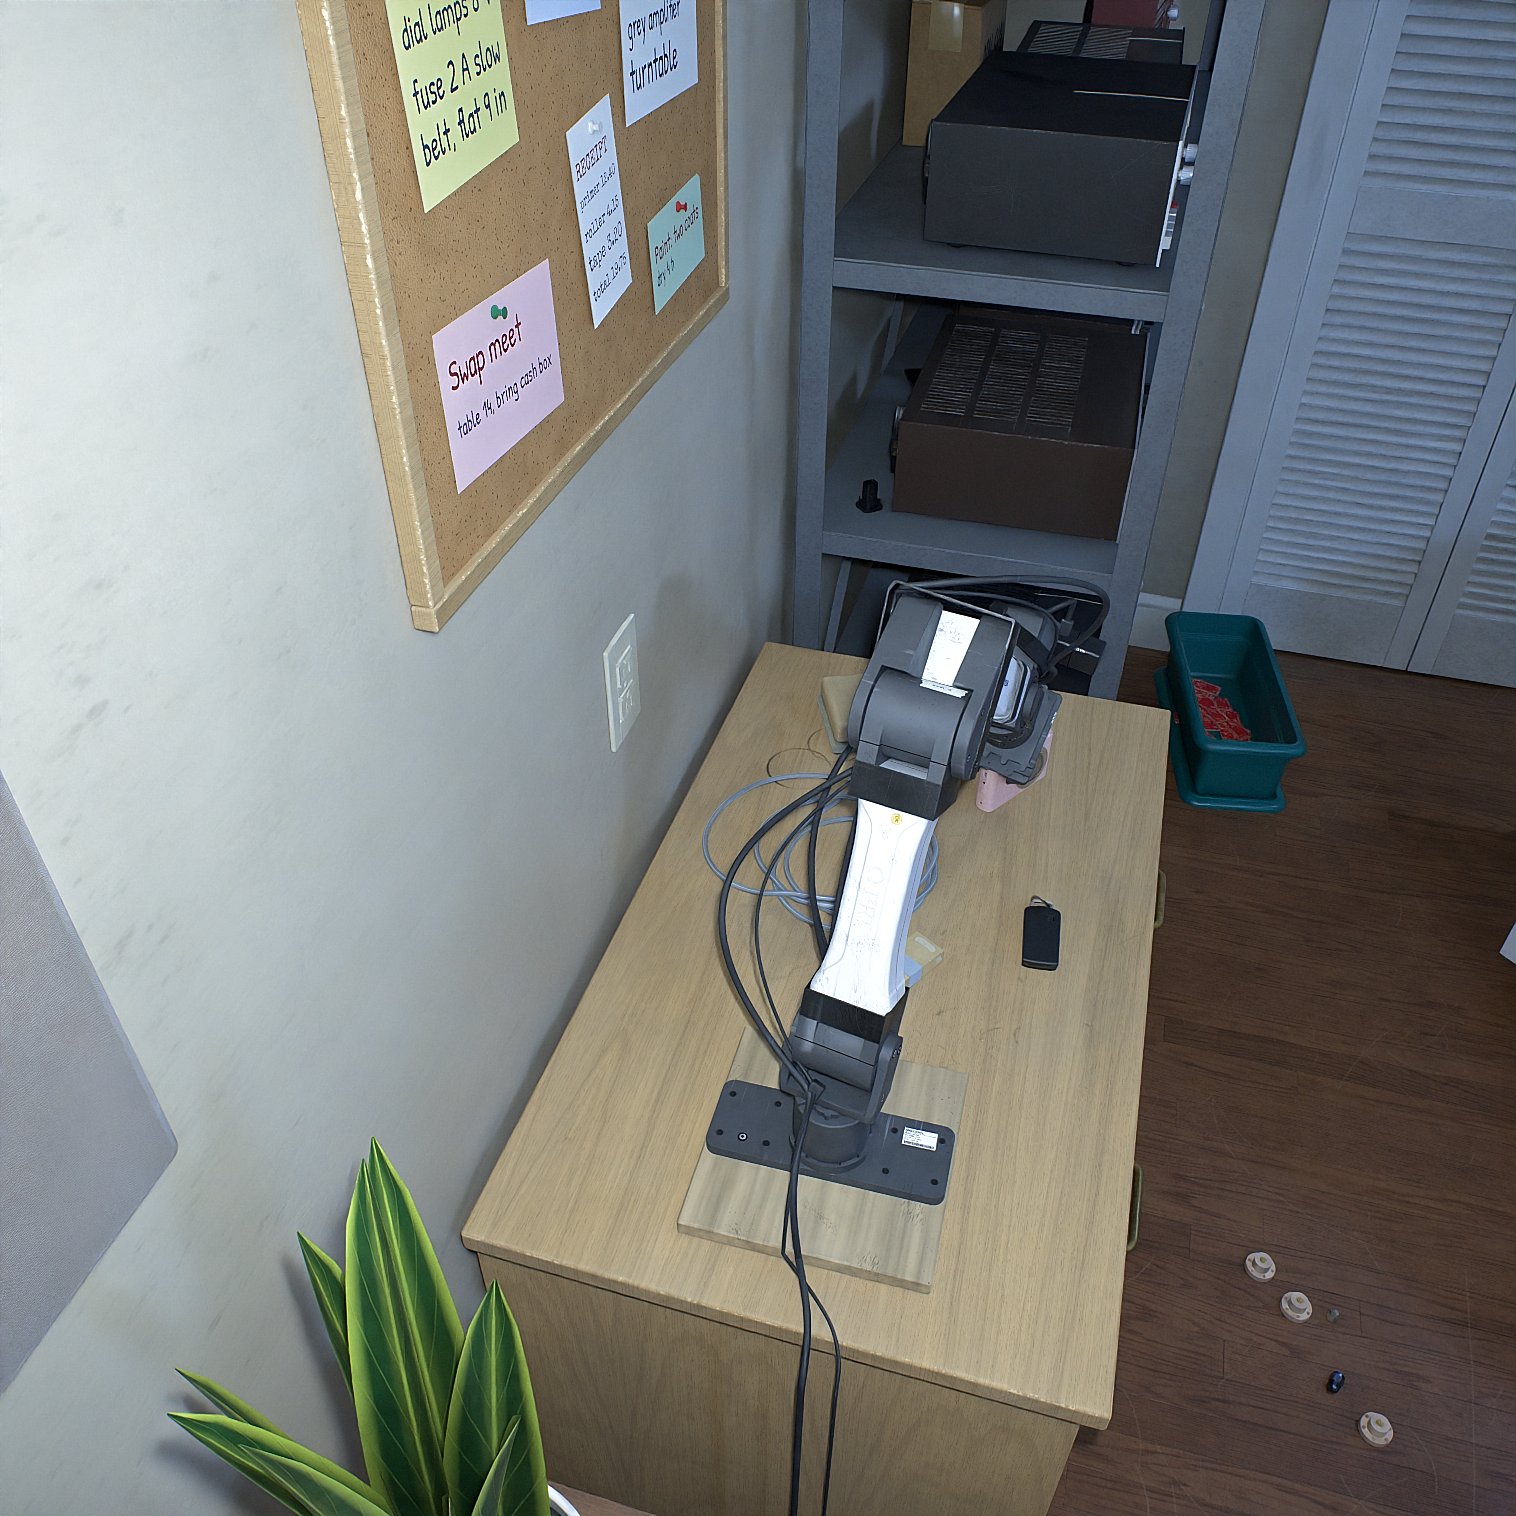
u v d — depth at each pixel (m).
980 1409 1.001
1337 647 3.052
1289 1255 1.904
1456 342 2.585
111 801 0.583
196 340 0.580
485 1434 0.598
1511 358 2.561
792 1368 1.047
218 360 0.597
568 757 1.129
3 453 0.489
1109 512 1.666
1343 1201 1.973
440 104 0.707
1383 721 2.908
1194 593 3.003
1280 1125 2.080
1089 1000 1.224
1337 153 2.391
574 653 1.098
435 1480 0.582
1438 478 2.760
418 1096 0.958
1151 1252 1.908
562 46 0.843
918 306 2.495
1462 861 2.557
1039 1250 1.026
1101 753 1.511
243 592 0.648
